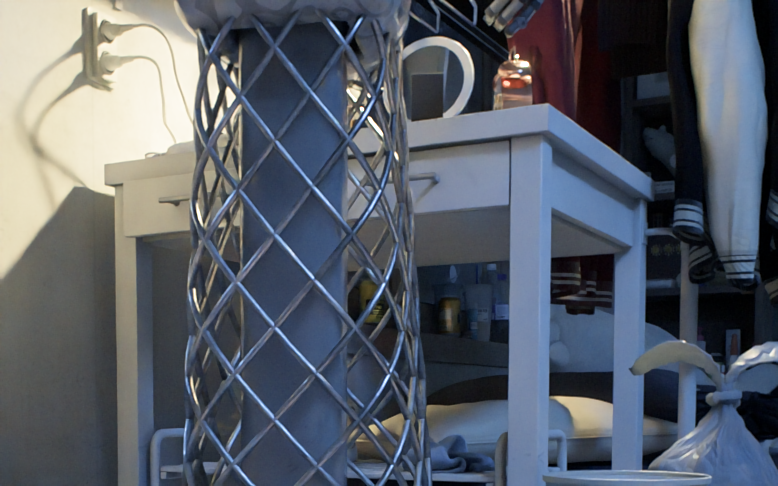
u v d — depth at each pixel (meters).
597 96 2.368
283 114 1.280
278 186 1.287
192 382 1.328
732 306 4.932
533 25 2.077
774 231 1.962
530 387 1.584
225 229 1.464
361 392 2.832
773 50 1.938
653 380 2.755
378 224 1.745
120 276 1.927
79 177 1.910
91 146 1.933
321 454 1.300
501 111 1.569
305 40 1.269
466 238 1.891
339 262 1.297
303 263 1.286
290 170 1.282
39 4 1.815
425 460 1.463
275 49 1.234
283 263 1.291
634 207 2.041
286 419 1.303
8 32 1.759
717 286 4.692
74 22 1.887
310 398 1.296
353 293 2.986
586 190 1.786
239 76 1.306
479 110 3.832
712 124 1.946
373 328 2.844
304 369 1.294
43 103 1.830
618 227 1.956
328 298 1.239
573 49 2.131
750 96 1.918
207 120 1.371
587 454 2.240
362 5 1.219
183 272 2.172
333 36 1.229
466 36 3.226
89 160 1.930
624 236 1.993
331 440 1.302
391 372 1.277
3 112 1.755
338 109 1.283
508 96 1.805
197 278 1.389
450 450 1.767
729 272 1.963
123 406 1.940
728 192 1.933
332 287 1.291
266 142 1.287
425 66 2.187
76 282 1.912
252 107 1.291
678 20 1.970
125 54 2.003
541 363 1.583
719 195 1.946
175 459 2.170
